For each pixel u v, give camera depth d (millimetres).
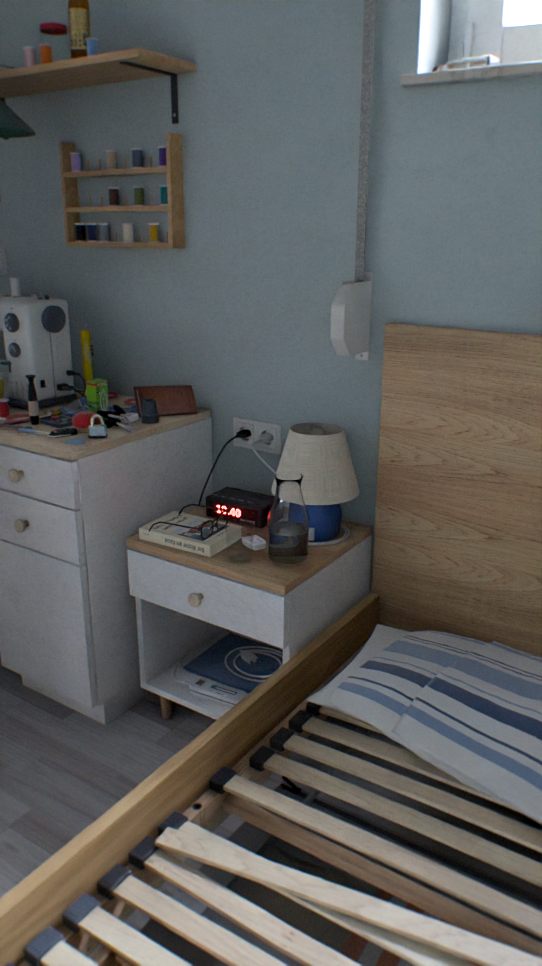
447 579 1755
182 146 1894
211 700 1846
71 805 1670
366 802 1285
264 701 1475
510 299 1550
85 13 1773
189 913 1074
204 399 2070
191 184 1909
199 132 1856
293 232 1785
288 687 1550
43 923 1053
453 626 1779
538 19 1514
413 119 1562
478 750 1303
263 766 1391
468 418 1625
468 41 1574
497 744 1299
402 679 1454
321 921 1357
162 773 1249
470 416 1621
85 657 1831
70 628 1834
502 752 1284
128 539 1784
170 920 1063
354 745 1435
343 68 1615
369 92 1564
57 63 1789
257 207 1821
